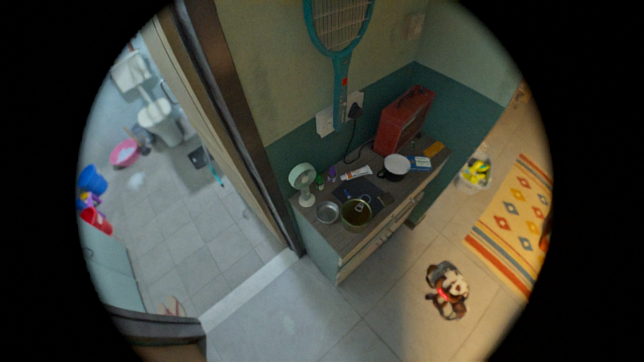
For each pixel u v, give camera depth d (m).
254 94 0.480
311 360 1.223
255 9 0.354
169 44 0.400
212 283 1.510
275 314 1.381
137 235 1.753
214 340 1.303
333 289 1.446
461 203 1.723
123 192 2.032
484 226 1.594
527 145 2.031
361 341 1.263
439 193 1.182
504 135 2.120
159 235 1.742
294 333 1.313
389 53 0.703
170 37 0.391
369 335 1.278
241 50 0.393
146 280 1.534
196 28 0.307
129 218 1.854
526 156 1.947
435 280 1.422
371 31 0.579
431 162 0.918
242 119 0.492
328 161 0.918
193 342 1.243
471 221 1.630
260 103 0.508
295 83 0.537
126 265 1.473
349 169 0.925
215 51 0.354
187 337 1.127
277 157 0.679
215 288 1.490
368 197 0.841
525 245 1.469
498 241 1.517
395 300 1.378
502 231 1.556
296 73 0.518
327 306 1.390
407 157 0.903
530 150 1.991
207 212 1.837
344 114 0.662
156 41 0.495
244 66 0.420
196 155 2.191
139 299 1.360
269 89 0.498
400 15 0.605
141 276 1.552
